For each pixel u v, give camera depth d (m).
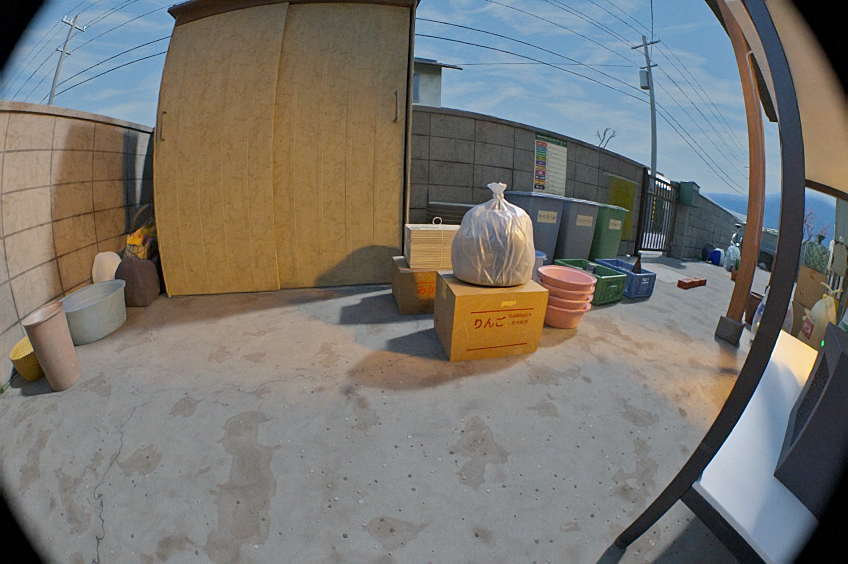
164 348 0.789
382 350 0.953
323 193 1.376
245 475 0.422
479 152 2.199
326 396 0.706
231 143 1.130
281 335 1.002
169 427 0.471
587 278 1.156
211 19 0.812
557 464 0.488
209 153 1.108
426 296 1.228
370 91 1.260
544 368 0.852
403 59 1.236
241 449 0.484
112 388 0.503
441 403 0.706
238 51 0.958
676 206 3.072
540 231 1.985
